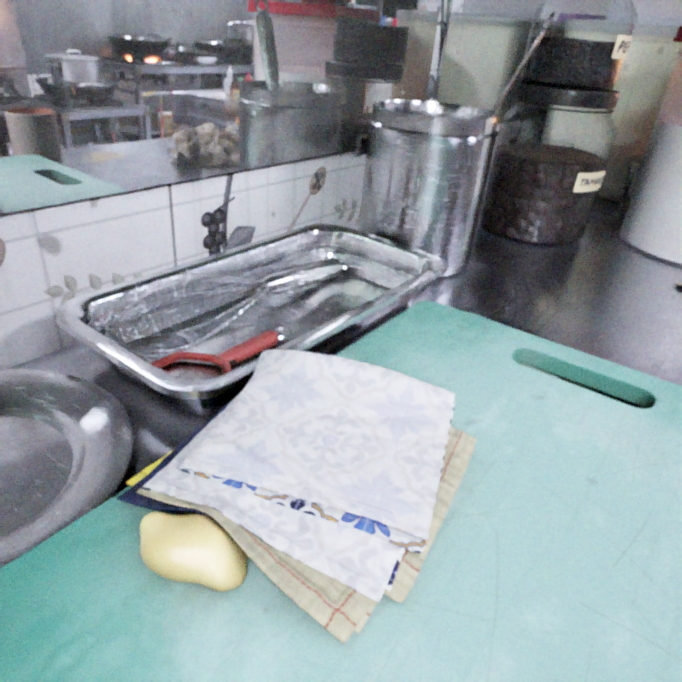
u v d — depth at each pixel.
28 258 0.427
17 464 0.333
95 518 0.261
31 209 0.414
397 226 0.605
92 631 0.214
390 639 0.219
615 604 0.239
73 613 0.220
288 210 0.641
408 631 0.222
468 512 0.280
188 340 0.473
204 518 0.240
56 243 0.440
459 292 0.606
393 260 0.592
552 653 0.218
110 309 0.448
